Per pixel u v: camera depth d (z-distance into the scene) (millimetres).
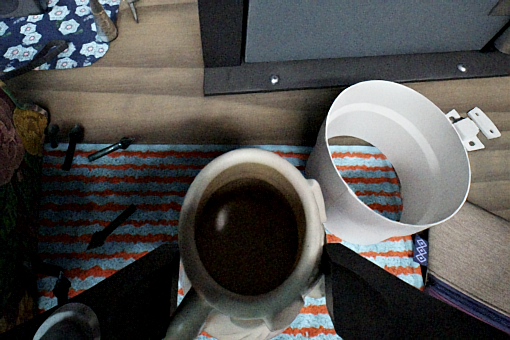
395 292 117
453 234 261
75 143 292
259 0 285
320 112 338
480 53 398
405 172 284
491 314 230
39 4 386
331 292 141
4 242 204
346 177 292
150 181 279
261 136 316
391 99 262
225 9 289
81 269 237
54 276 228
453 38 366
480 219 270
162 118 321
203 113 328
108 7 410
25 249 221
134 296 122
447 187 226
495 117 348
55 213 259
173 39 387
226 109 333
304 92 352
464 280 242
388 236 230
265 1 287
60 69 350
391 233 204
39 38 372
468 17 339
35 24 385
